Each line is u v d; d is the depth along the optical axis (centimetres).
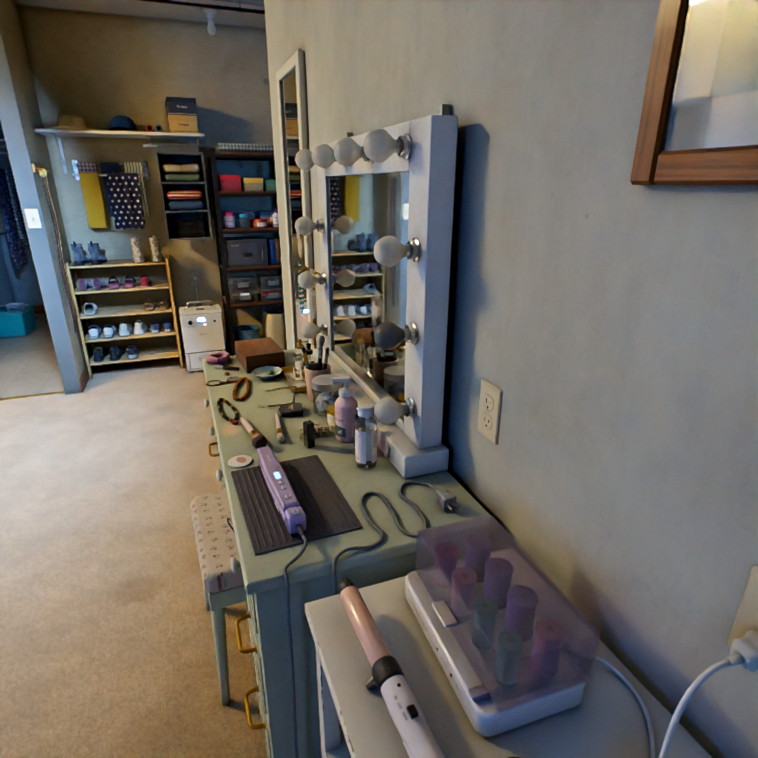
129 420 318.2
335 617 78.8
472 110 92.1
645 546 67.6
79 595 182.4
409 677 69.2
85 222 381.6
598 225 68.2
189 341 389.9
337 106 161.2
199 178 362.5
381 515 99.8
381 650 67.6
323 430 129.3
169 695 146.6
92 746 133.3
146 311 388.6
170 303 408.7
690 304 57.2
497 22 82.4
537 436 86.4
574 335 75.0
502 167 86.0
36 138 330.9
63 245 367.1
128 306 404.7
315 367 154.9
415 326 105.7
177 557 200.9
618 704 65.6
